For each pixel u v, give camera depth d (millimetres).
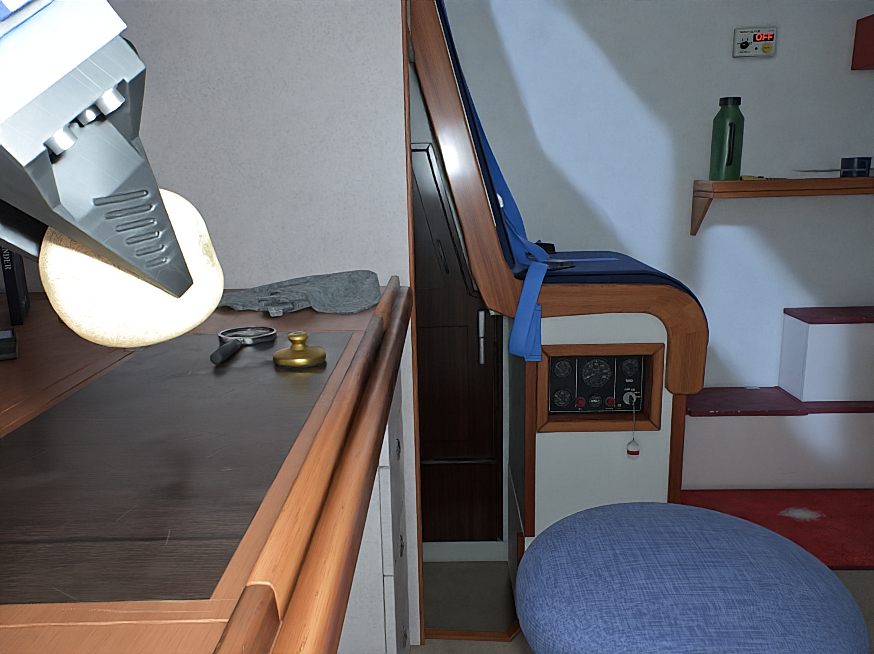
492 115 2394
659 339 2005
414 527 1608
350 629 1258
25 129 144
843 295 2515
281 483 563
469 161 1883
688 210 2456
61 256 202
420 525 1605
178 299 207
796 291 2514
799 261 2490
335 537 482
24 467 604
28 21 143
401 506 1462
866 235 2468
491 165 2083
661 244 2483
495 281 1954
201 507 523
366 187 1440
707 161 2419
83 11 150
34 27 144
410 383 1532
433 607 2481
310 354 887
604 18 2322
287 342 1012
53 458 621
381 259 1473
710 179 2344
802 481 2416
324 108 1407
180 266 200
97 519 510
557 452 2085
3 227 217
